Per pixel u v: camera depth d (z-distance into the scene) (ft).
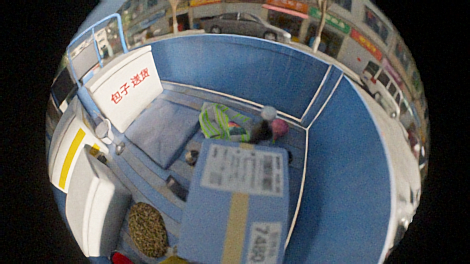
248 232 0.543
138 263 0.336
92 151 0.770
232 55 1.317
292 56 1.043
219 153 0.829
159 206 0.900
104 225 0.371
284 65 1.175
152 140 1.259
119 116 1.176
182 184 1.071
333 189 0.614
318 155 1.040
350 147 0.583
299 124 1.660
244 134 1.366
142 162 1.139
